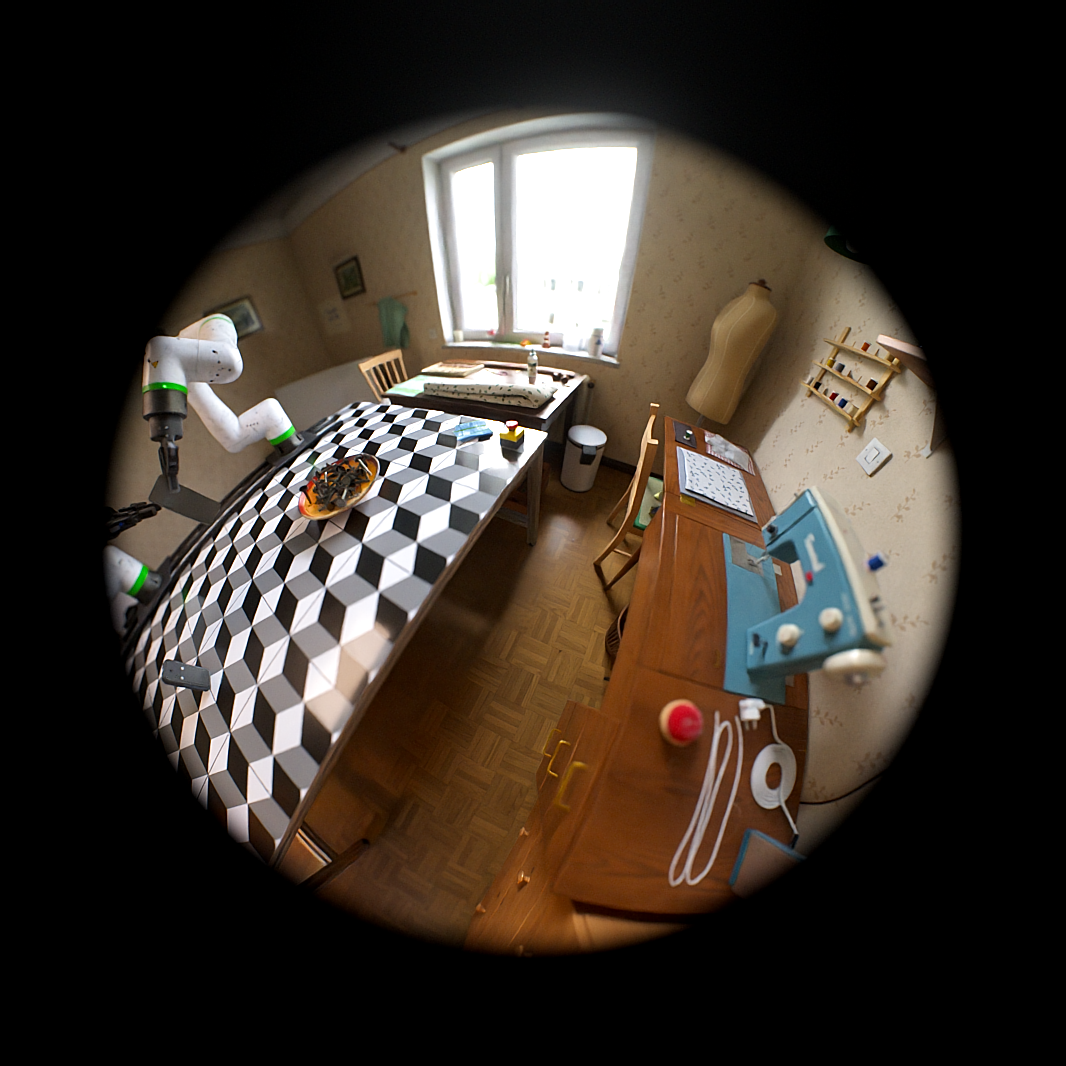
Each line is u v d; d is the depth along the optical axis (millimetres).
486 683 956
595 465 1517
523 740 809
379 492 640
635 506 894
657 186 432
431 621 1121
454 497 627
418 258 1042
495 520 1532
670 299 852
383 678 395
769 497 697
